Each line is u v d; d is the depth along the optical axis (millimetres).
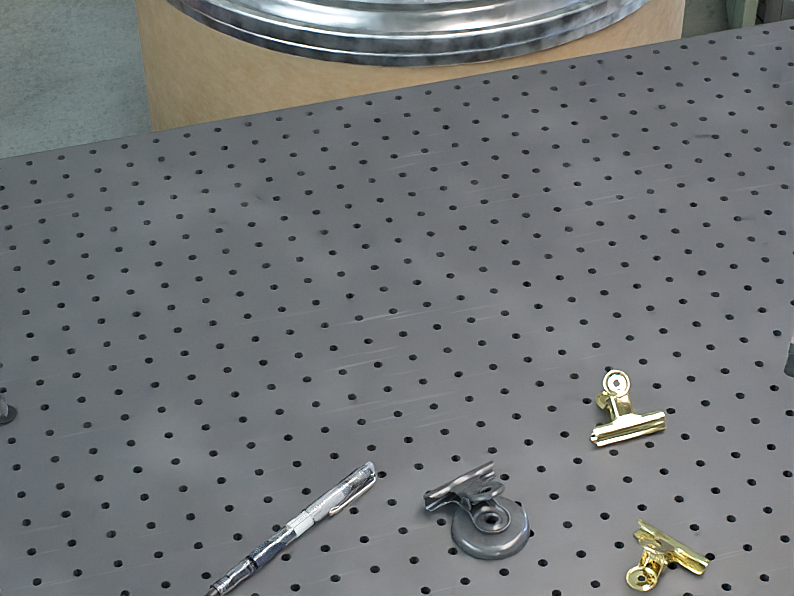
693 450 1189
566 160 1422
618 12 1600
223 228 1364
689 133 1447
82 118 2372
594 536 1135
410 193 1396
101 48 2309
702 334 1272
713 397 1226
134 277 1323
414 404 1224
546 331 1276
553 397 1227
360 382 1240
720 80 1501
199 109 1699
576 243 1347
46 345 1270
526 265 1329
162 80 1742
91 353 1264
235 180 1408
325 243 1350
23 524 1152
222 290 1312
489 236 1354
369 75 1571
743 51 1532
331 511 1147
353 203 1385
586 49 1609
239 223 1368
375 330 1279
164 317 1291
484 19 1569
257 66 1606
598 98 1484
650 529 1125
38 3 2239
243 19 1563
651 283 1313
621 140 1441
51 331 1281
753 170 1411
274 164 1422
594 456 1186
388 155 1429
